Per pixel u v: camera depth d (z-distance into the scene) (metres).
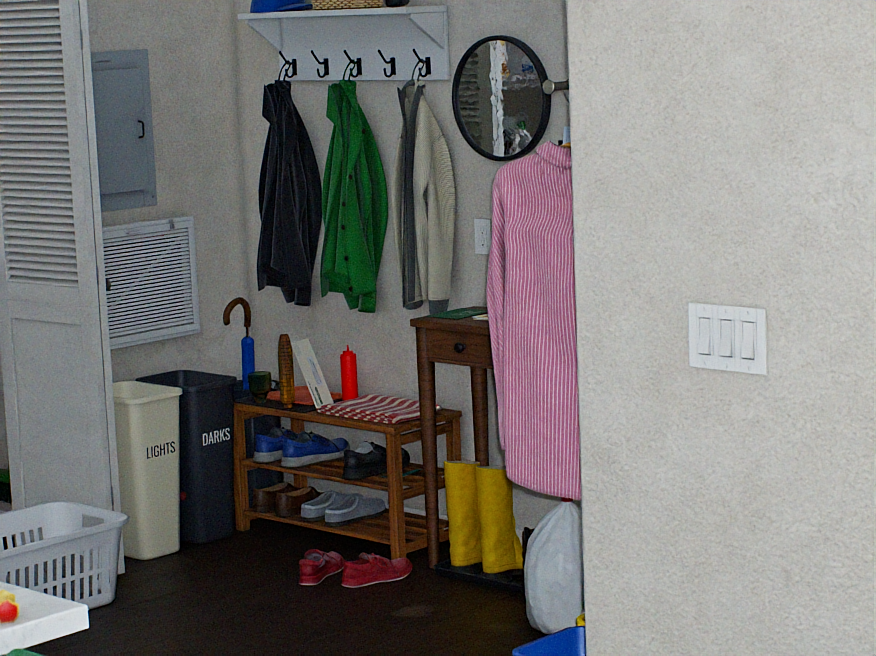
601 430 3.819
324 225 7.023
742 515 3.627
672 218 3.637
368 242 6.973
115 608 6.368
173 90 7.214
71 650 5.967
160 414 6.862
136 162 7.086
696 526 3.700
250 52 7.353
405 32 6.798
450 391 6.920
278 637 6.010
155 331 7.177
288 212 7.134
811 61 3.397
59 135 6.519
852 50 3.341
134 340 7.112
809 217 3.443
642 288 3.705
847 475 3.465
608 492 3.829
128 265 7.070
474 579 6.471
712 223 3.580
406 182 6.709
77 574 6.289
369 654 5.820
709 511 3.675
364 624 6.101
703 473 3.672
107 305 7.016
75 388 6.645
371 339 7.144
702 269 3.609
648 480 3.760
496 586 6.413
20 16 6.534
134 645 5.990
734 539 3.646
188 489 7.054
